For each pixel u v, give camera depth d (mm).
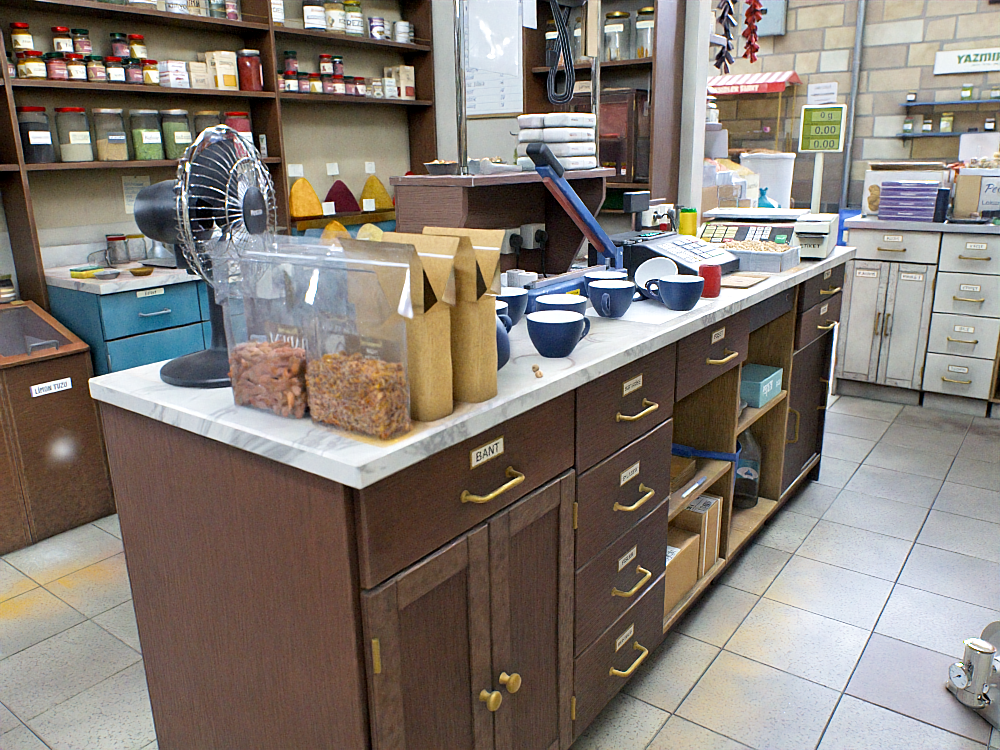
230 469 1113
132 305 2698
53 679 1944
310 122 3878
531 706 1413
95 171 3082
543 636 1409
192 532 1224
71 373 2645
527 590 1338
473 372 1118
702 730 1736
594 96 2048
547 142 1941
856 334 3882
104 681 1934
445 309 1060
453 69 4173
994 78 8145
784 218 2587
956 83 8356
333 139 4010
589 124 1970
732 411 2122
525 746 1418
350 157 4119
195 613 1282
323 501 996
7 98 2625
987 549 2482
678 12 3308
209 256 1257
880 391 3929
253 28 3344
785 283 2148
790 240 2490
